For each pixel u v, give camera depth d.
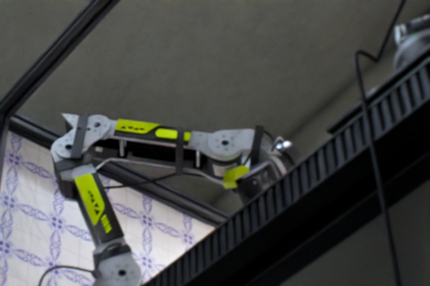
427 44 1.067
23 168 1.990
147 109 3.785
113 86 3.707
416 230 1.067
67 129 1.743
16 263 1.836
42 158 2.038
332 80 3.662
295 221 1.030
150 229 2.102
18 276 1.821
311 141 3.736
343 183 0.988
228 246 1.080
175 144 1.661
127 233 2.055
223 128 3.847
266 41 3.540
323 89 3.694
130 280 1.474
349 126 0.990
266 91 3.707
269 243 1.056
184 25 3.498
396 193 0.978
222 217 2.215
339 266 1.113
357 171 0.976
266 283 1.085
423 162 0.946
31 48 3.587
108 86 3.707
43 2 3.441
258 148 1.634
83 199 1.585
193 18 3.475
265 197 1.061
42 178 2.004
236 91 3.711
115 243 1.521
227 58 3.599
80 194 1.597
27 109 3.799
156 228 2.115
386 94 0.960
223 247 1.082
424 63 0.932
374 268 1.115
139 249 2.048
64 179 1.628
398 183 0.968
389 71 3.503
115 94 3.735
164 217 2.150
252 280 1.083
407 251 1.093
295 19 3.467
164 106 3.772
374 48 3.549
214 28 3.504
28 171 1.993
